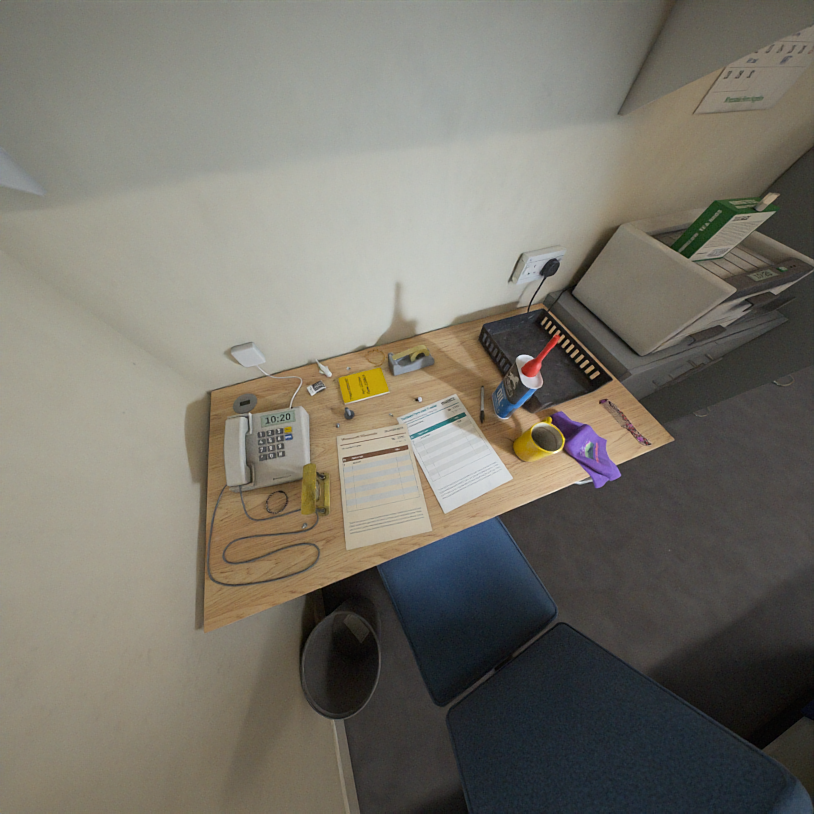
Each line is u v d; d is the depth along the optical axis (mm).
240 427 551
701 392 1090
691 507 1202
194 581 484
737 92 480
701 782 277
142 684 343
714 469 1293
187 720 384
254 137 333
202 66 271
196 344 576
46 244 348
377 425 648
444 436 630
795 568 1064
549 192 547
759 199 529
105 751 282
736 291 511
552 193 551
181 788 343
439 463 595
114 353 468
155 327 509
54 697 259
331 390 705
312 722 703
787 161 694
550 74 376
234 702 479
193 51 261
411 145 398
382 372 727
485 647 620
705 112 496
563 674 490
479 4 297
